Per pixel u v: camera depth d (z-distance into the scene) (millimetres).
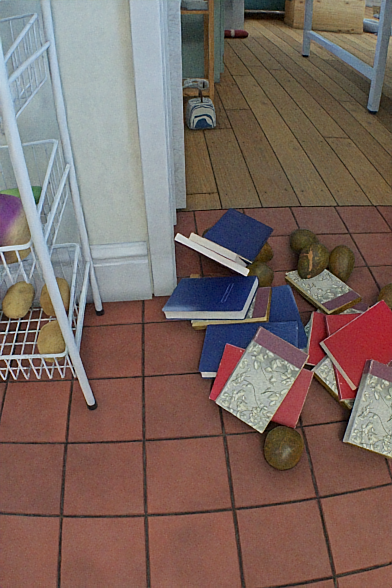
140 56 689
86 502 721
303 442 744
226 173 1535
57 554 647
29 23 533
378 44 1785
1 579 603
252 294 992
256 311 959
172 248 1010
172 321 1038
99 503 721
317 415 844
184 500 727
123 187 889
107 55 693
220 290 1007
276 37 3461
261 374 818
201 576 626
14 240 613
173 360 952
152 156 831
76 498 726
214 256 980
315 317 919
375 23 3998
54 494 729
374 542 648
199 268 1166
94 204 910
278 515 700
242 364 833
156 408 866
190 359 953
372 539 652
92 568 632
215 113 1974
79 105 755
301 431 822
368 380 797
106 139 810
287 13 4014
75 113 765
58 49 673
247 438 814
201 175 1526
